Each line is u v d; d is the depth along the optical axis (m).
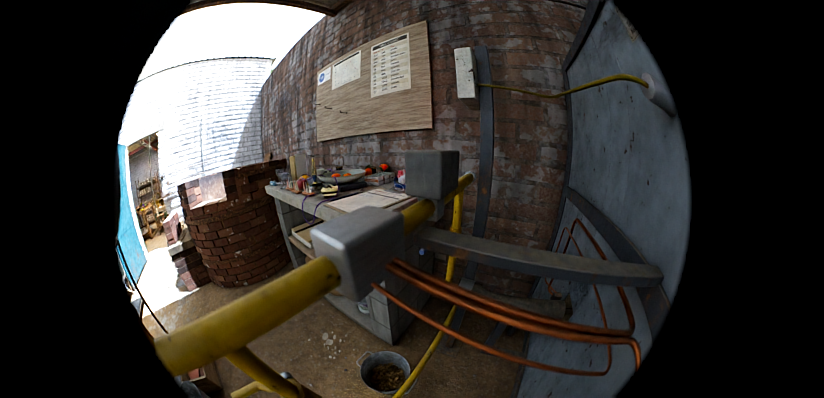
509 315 0.093
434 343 0.582
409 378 0.430
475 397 0.438
